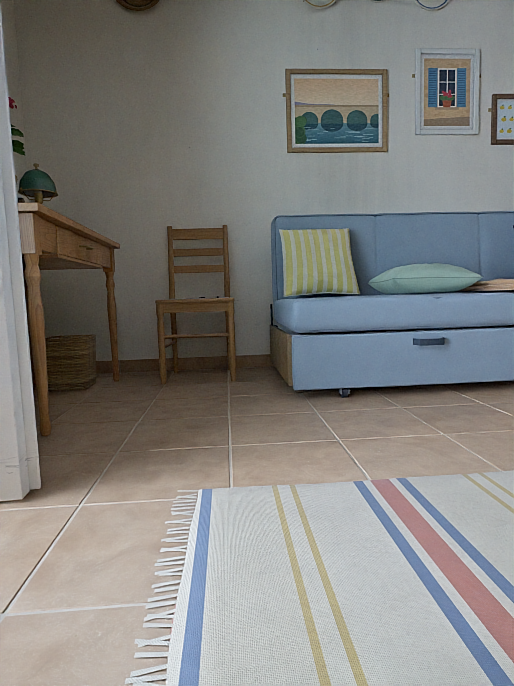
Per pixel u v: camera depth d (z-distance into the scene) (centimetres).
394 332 186.9
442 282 199.1
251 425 151.4
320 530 81.8
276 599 63.6
